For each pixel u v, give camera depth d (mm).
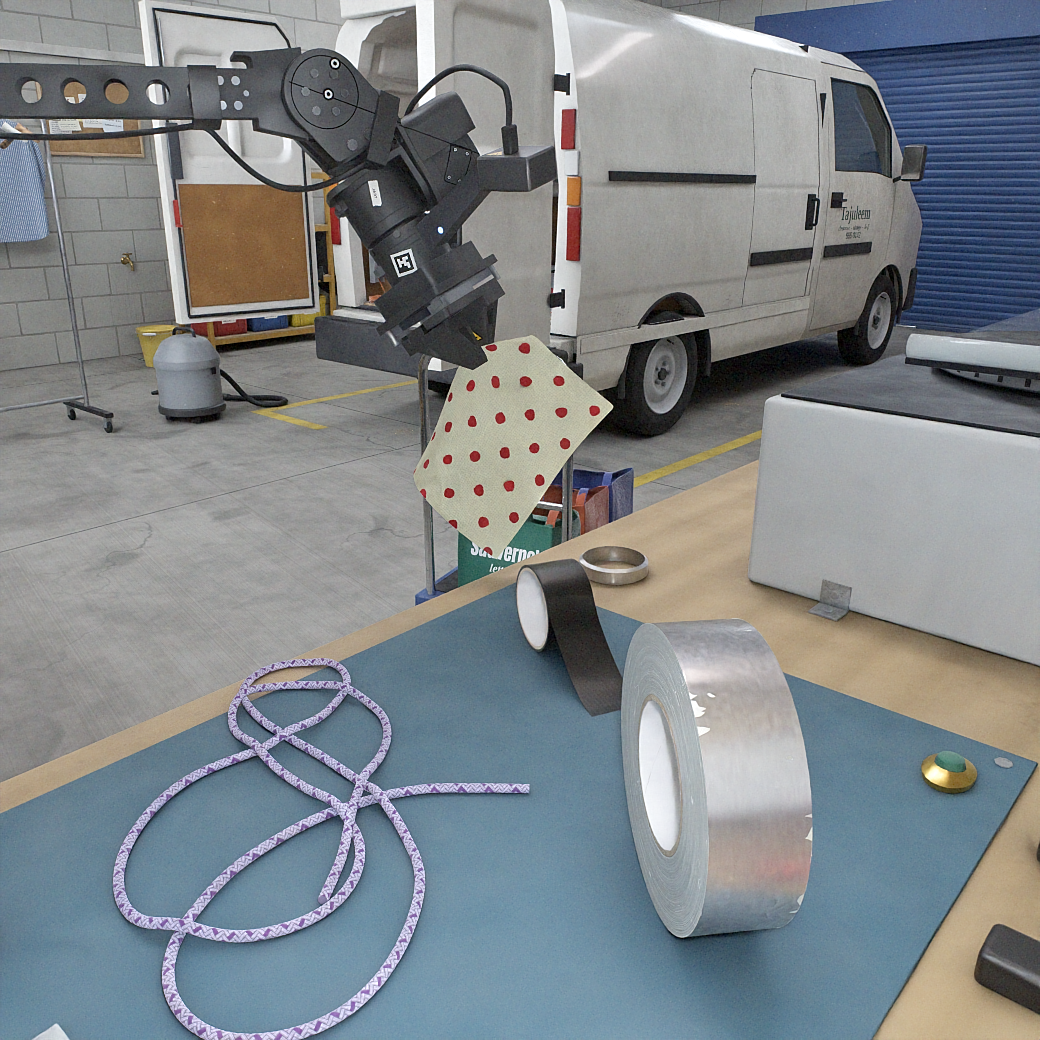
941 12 7748
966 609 675
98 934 412
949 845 471
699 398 5713
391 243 716
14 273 6293
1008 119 7772
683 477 4149
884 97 8367
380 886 441
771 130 4979
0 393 5711
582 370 4139
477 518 783
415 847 460
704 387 6030
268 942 408
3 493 3869
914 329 8606
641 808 446
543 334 3911
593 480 2979
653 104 4164
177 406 4944
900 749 552
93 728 2203
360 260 4990
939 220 8299
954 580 676
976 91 7879
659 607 744
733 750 354
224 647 2594
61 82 623
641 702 438
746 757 353
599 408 758
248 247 4587
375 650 665
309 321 7728
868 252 6205
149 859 457
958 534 665
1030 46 7549
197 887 439
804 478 733
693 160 4447
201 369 4920
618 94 3969
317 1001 379
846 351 6716
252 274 4637
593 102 3850
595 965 397
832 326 6140
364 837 474
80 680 2416
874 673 645
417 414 5261
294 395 5715
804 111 5239
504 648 669
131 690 2370
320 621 2753
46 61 6140
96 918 420
